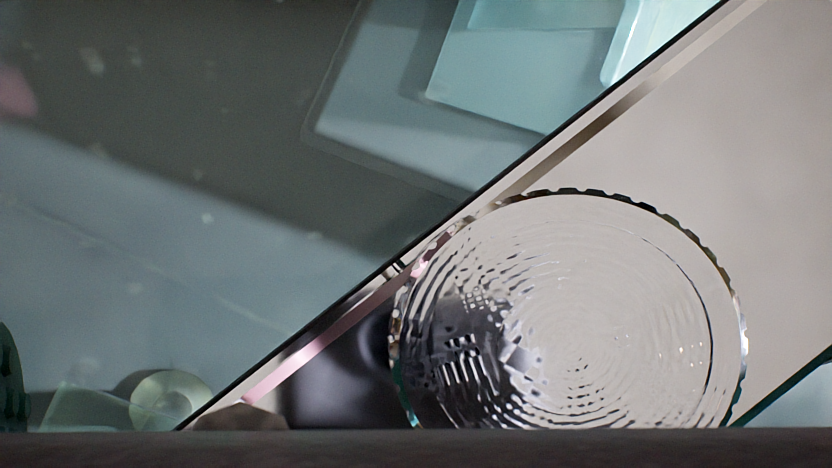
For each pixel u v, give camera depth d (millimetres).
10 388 145
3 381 144
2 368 143
